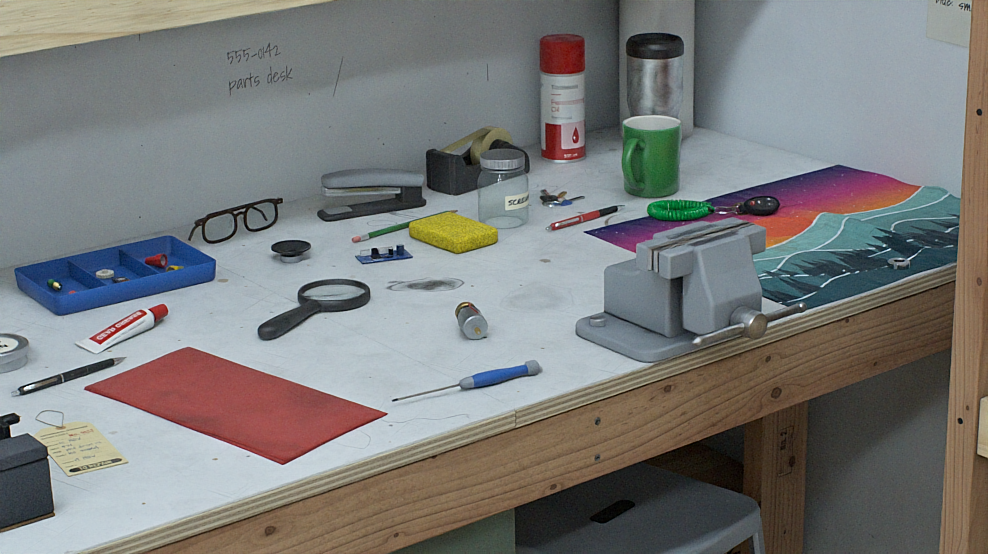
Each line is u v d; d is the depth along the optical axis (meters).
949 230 2.489
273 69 2.611
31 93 2.404
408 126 2.772
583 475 2.072
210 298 2.314
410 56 2.743
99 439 1.930
